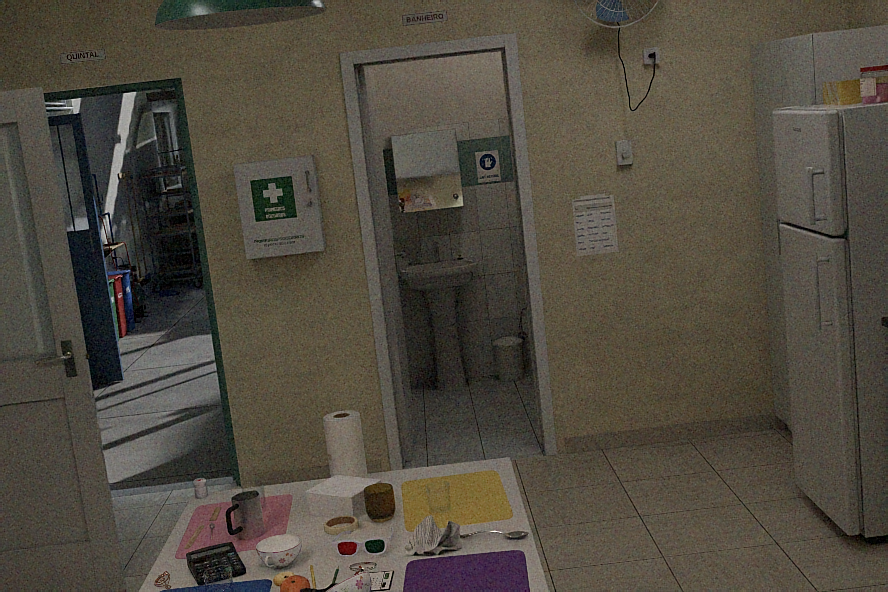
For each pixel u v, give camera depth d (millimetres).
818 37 4709
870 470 4241
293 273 5620
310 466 5785
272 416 5736
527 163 5556
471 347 7595
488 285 7529
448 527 2718
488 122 7354
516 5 5443
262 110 5485
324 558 2747
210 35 5420
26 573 4619
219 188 5540
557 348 5726
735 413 5812
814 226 4257
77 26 5393
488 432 6337
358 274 5631
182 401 7884
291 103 5484
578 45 5483
